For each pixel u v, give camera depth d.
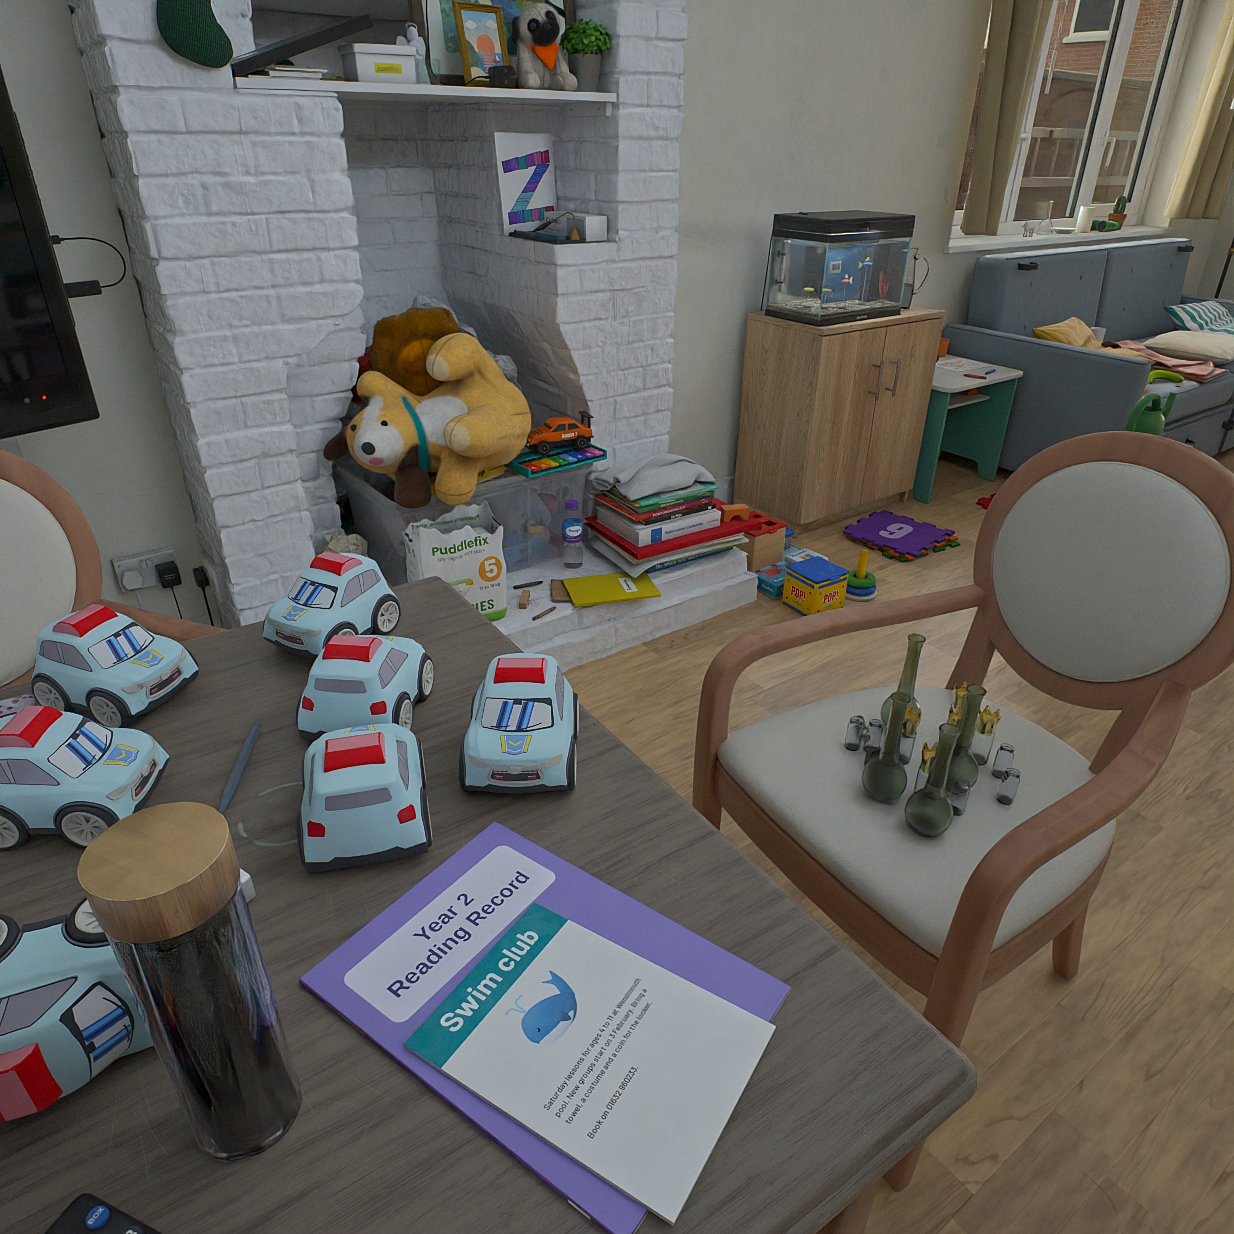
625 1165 0.513
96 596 1.355
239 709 0.932
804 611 2.656
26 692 0.955
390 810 0.705
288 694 0.958
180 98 1.657
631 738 2.124
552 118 2.429
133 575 2.190
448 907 0.690
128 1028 0.551
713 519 2.592
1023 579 1.347
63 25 1.728
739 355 3.196
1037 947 1.103
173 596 2.326
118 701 0.872
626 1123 0.535
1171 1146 1.266
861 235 2.779
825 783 1.236
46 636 0.890
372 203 2.601
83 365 1.637
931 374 3.251
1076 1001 1.483
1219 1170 1.236
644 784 0.832
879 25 2.958
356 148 2.511
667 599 2.566
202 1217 0.493
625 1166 0.513
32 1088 0.503
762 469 3.223
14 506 1.247
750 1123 0.545
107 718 0.890
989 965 1.032
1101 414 3.351
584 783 0.832
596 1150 0.521
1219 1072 1.369
